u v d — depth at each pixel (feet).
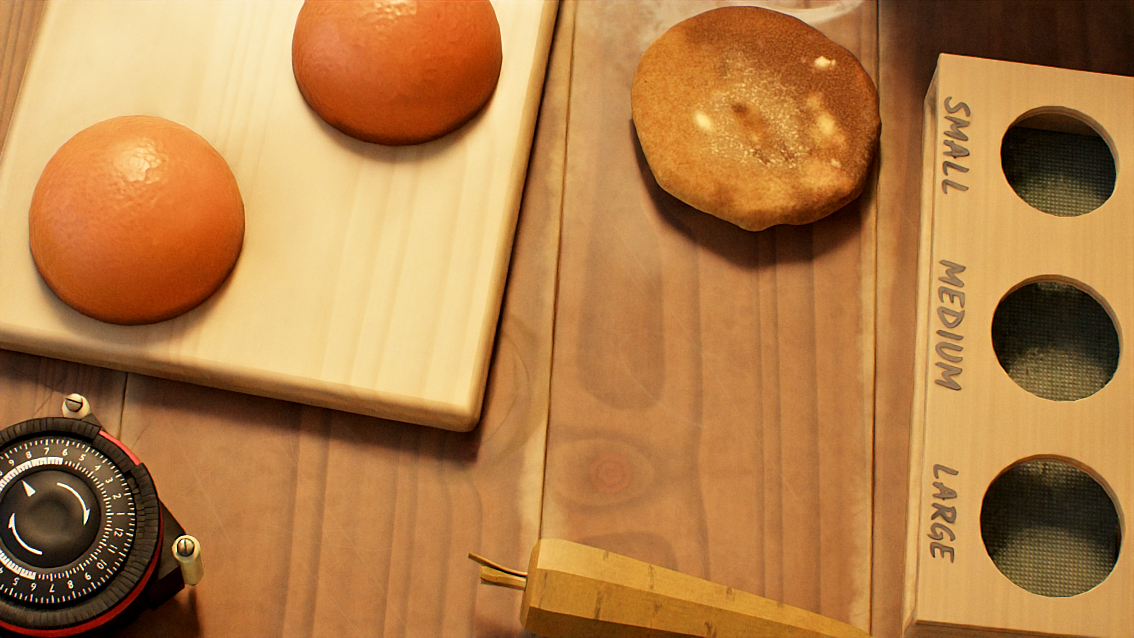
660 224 3.062
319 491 2.909
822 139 3.058
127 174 2.857
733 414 2.973
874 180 3.101
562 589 2.773
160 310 2.900
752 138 3.052
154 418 2.932
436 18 2.966
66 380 2.944
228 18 3.079
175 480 2.905
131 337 2.912
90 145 2.888
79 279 2.874
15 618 2.674
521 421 2.956
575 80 3.131
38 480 2.726
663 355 2.997
